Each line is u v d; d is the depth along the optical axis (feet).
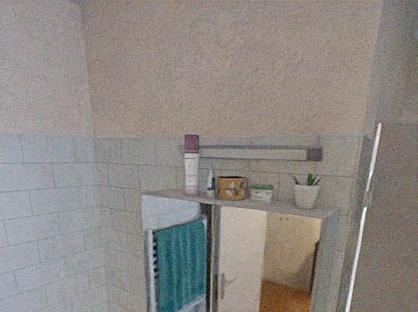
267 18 2.532
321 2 2.283
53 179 3.865
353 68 2.265
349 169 2.427
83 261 4.452
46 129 3.699
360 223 3.160
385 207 3.184
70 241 4.220
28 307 3.900
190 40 2.997
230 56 2.798
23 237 3.692
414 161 3.004
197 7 2.871
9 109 3.338
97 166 4.308
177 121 3.326
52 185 3.869
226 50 2.806
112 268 4.701
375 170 3.103
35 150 3.622
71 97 3.881
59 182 3.937
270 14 2.511
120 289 4.709
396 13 2.681
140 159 3.774
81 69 3.921
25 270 3.783
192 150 2.934
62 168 3.935
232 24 2.716
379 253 3.334
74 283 4.395
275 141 2.723
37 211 3.773
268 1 2.496
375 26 2.130
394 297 3.439
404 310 3.457
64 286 4.271
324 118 2.461
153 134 3.575
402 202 3.135
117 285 4.732
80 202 4.239
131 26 3.382
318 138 2.511
